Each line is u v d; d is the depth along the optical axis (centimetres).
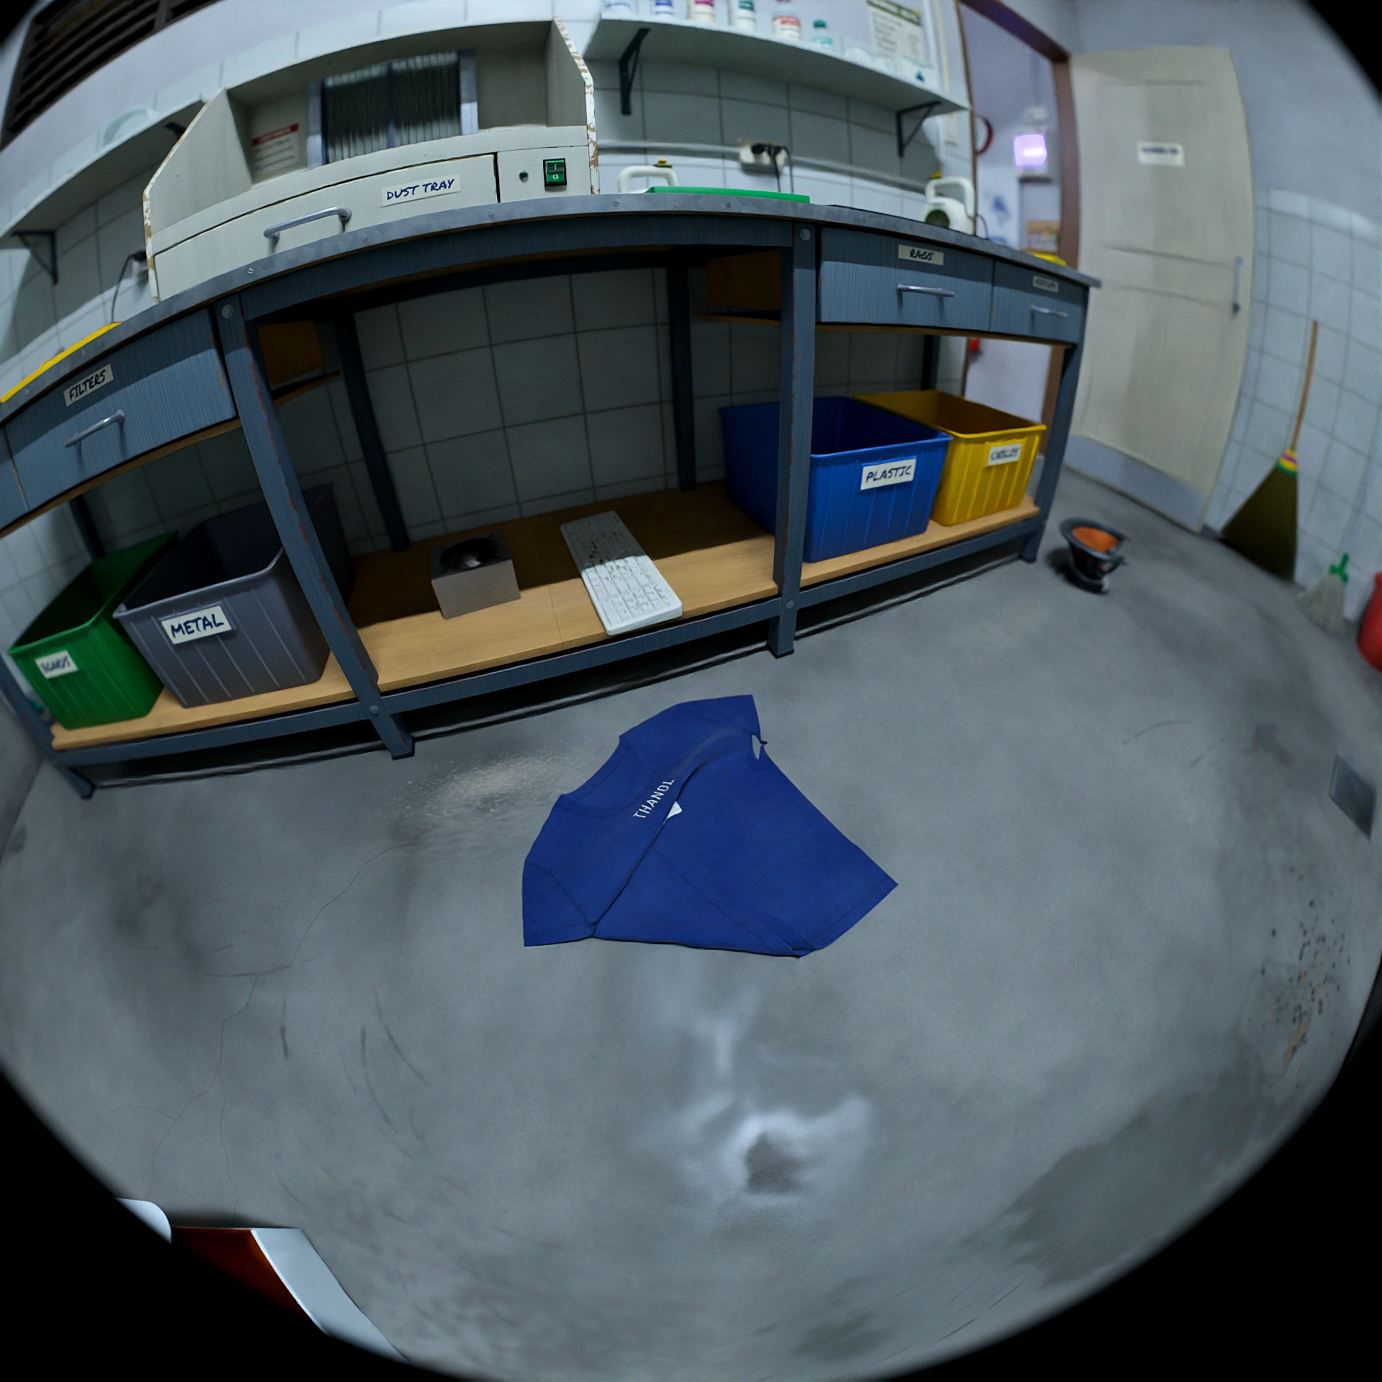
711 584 91.1
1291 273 62.5
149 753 55.9
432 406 103.3
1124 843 48.9
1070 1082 23.0
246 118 46.3
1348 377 52.2
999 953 41.9
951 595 110.5
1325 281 48.1
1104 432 162.3
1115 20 66.9
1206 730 60.2
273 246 40.8
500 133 44.9
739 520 113.5
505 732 82.9
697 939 49.3
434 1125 26.9
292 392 61.8
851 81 83.9
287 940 44.0
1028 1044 30.0
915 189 113.7
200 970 34.2
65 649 44.0
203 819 58.0
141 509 80.9
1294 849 29.8
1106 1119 15.7
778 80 88.1
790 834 63.1
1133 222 112.9
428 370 99.2
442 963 46.4
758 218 56.1
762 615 89.6
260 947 41.6
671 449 129.9
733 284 89.6
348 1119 24.2
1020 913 45.8
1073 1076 23.5
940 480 102.7
